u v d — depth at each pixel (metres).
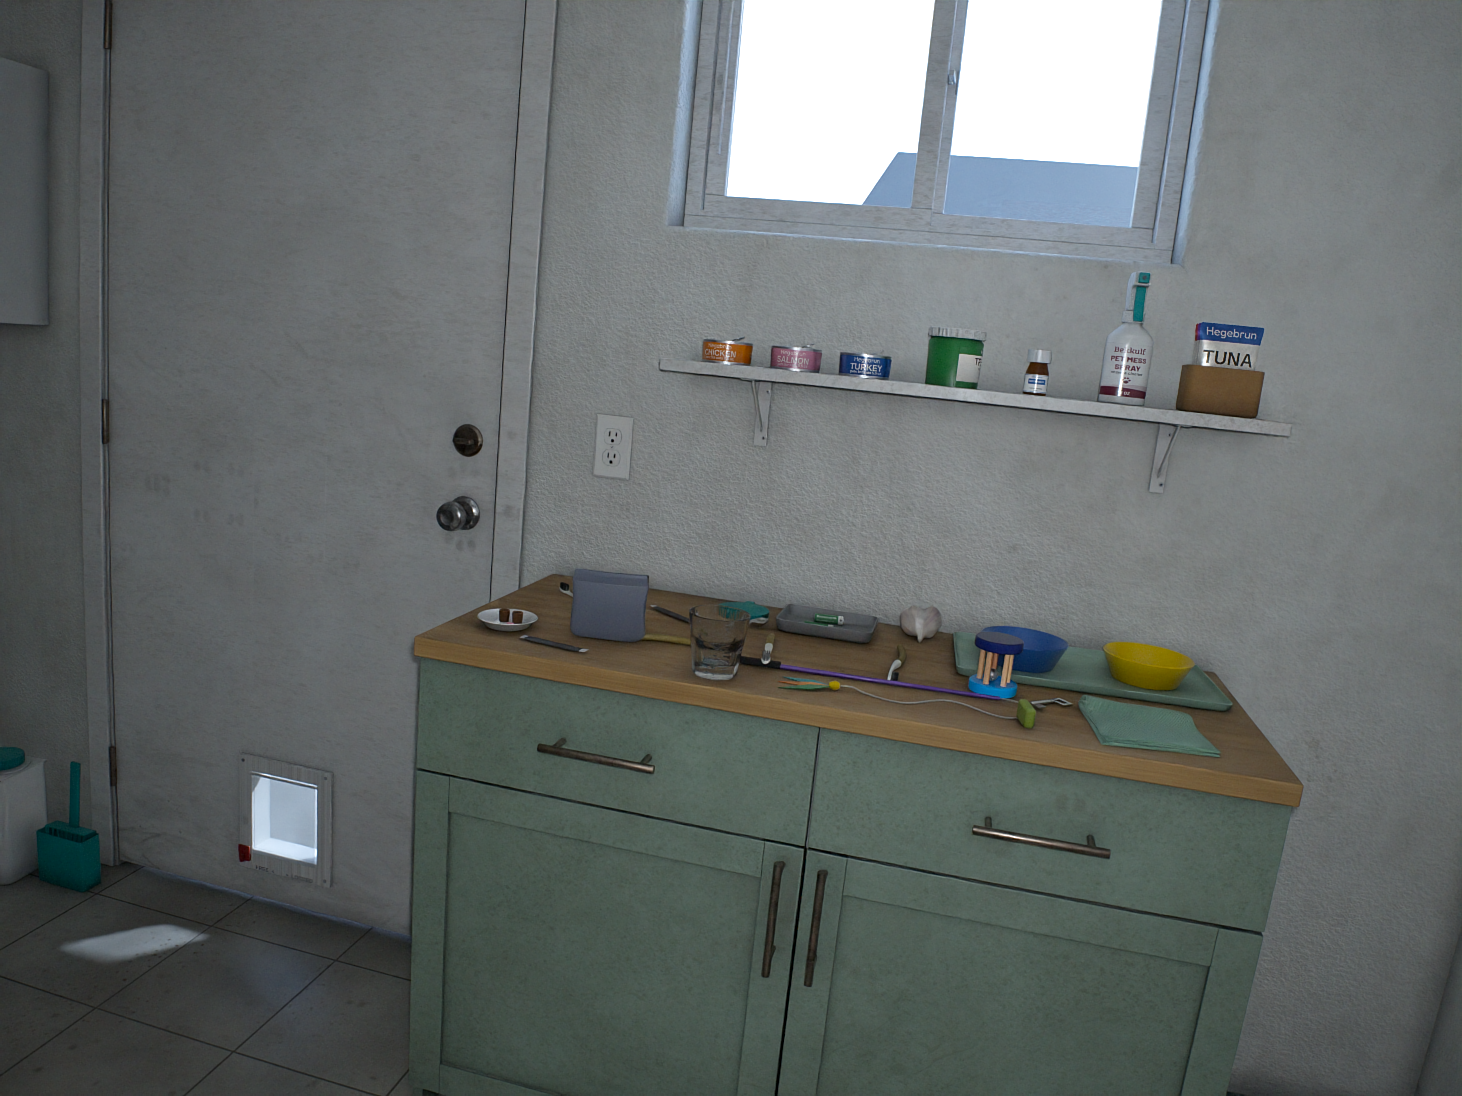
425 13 1.805
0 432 2.176
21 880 2.177
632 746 1.401
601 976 1.480
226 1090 1.650
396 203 1.875
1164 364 1.608
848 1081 1.413
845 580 1.784
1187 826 1.242
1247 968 1.251
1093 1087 1.330
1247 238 1.551
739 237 1.736
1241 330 1.476
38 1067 1.643
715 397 1.788
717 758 1.374
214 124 1.939
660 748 1.392
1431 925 1.640
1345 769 1.636
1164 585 1.660
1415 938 1.649
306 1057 1.751
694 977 1.444
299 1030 1.817
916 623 1.671
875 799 1.331
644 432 1.828
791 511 1.788
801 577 1.802
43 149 2.025
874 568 1.769
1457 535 1.544
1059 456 1.668
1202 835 1.239
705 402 1.794
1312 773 1.650
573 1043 1.510
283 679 2.097
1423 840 1.624
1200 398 1.491
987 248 1.729
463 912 1.519
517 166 1.795
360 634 2.036
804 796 1.353
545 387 1.859
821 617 1.716
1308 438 1.575
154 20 1.936
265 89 1.902
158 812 2.235
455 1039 1.561
